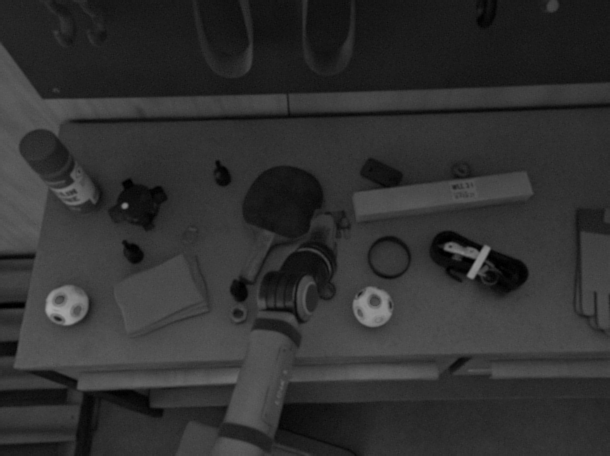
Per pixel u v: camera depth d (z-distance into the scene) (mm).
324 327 1027
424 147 1180
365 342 1015
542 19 977
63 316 986
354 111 1226
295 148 1183
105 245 1099
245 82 1105
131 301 1028
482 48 1036
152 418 1823
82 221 1120
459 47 1032
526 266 1024
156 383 1053
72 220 1121
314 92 1139
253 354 661
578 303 1032
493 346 1010
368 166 1150
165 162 1173
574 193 1132
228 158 1175
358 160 1170
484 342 1013
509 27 991
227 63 969
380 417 1815
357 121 1209
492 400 1833
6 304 1962
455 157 1170
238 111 1216
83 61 1042
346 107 1212
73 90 1117
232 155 1178
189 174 1161
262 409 627
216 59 957
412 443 1783
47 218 1124
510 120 1205
